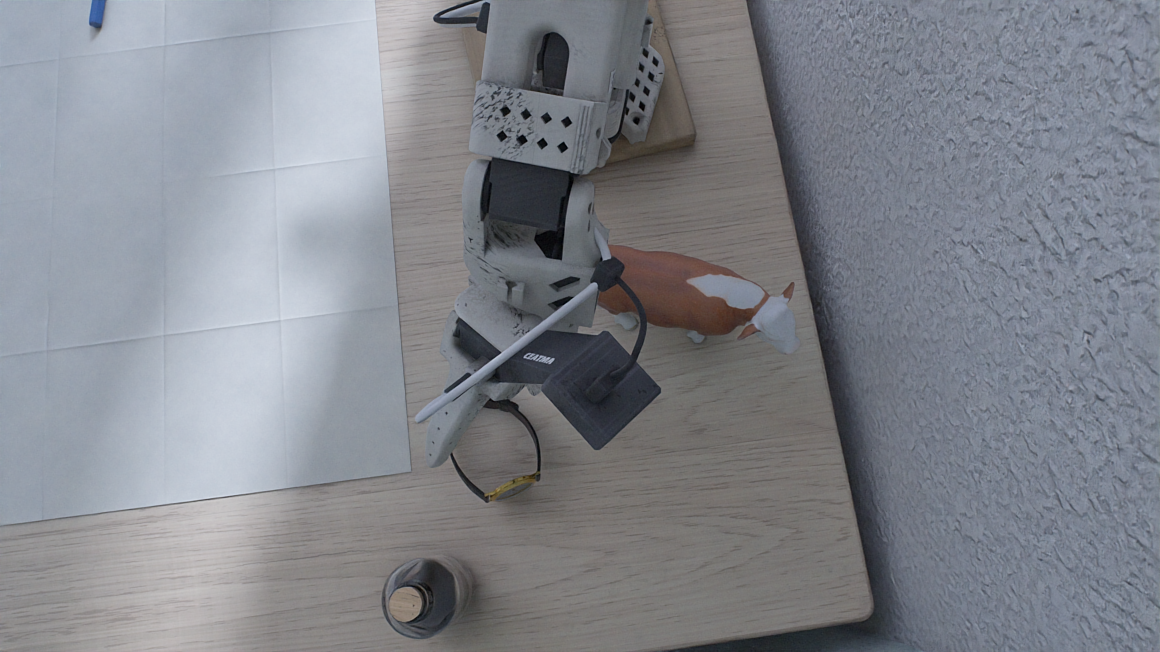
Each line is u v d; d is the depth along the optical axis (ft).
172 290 1.706
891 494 1.553
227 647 1.530
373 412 1.641
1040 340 1.004
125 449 1.621
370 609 1.548
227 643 1.531
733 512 1.595
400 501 1.599
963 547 1.282
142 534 1.582
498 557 1.573
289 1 1.885
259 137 1.796
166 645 1.530
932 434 1.343
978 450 1.195
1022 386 1.058
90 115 1.810
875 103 1.397
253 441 1.626
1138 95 0.786
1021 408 1.066
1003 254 1.063
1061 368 0.969
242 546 1.577
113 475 1.608
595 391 1.061
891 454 1.529
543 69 1.370
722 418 1.642
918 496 1.430
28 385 1.654
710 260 1.728
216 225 1.743
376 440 1.627
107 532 1.583
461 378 1.278
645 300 1.488
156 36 1.862
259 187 1.766
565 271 1.167
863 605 1.551
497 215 1.108
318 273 1.716
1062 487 0.996
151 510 1.594
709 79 1.837
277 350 1.674
